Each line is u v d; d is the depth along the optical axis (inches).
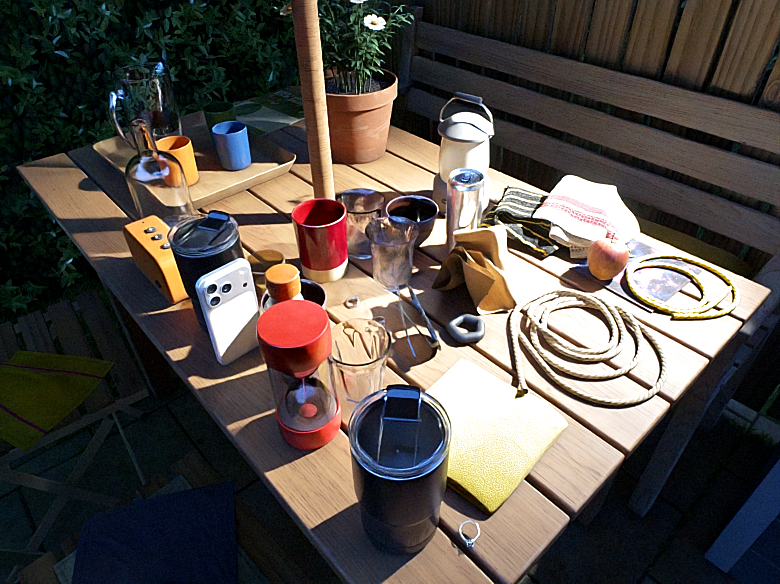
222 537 31.12
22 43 60.76
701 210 49.92
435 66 67.64
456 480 22.81
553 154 59.31
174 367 29.19
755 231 47.21
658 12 48.52
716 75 47.28
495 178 44.38
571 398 26.79
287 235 38.30
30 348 43.44
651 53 50.48
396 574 20.43
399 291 33.39
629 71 52.72
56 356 42.65
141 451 58.14
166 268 30.69
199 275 27.33
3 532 51.45
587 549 49.48
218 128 45.03
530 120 60.19
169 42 68.03
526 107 60.01
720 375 38.71
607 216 35.29
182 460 35.31
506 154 68.77
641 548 49.49
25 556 30.78
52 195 43.19
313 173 37.32
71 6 62.59
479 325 30.13
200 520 31.93
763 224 46.59
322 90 33.81
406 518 18.70
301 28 31.20
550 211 36.22
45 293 78.99
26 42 58.70
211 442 58.91
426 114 71.17
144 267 33.52
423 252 36.87
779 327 52.75
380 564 20.72
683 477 54.93
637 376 27.82
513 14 59.38
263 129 52.29
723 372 38.45
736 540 45.17
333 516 22.23
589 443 24.76
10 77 58.73
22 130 64.84
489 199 42.00
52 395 39.53
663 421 60.27
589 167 56.70
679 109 48.72
